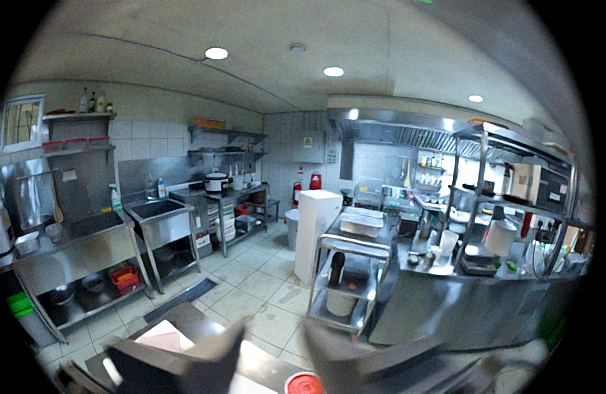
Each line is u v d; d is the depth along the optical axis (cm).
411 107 174.2
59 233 55.1
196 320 48.1
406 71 113.2
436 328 75.3
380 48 91.2
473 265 67.3
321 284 115.2
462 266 74.2
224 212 271.7
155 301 126.7
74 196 90.9
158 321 42.2
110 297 89.0
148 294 132.0
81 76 65.2
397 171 272.4
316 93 215.7
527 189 48.9
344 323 111.3
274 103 278.0
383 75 132.9
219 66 134.4
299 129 336.4
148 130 162.5
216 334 6.2
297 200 347.7
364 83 161.3
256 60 128.8
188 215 168.2
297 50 106.3
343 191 287.7
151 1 36.2
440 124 160.8
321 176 334.9
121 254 101.7
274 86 197.0
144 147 162.7
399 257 95.8
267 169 384.2
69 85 59.5
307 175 346.9
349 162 307.0
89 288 75.5
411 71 110.4
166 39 74.7
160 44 78.1
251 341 110.4
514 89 54.2
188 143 220.1
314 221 165.9
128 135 140.8
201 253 212.0
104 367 15.3
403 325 86.5
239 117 302.0
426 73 104.6
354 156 301.1
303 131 319.2
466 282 65.1
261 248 262.4
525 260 55.5
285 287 181.7
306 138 319.3
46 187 59.6
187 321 46.6
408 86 141.5
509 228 70.3
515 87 51.3
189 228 170.7
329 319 116.2
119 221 122.7
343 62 123.7
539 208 39.8
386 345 101.3
